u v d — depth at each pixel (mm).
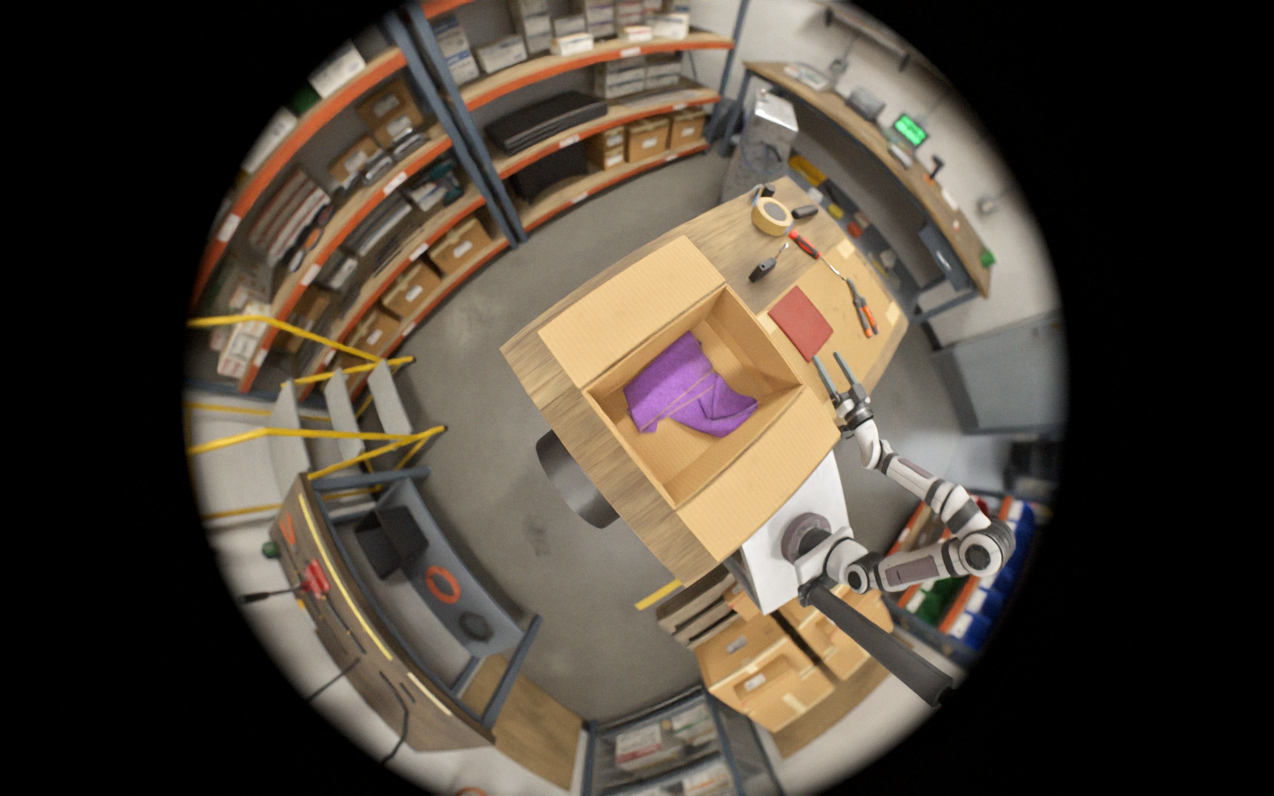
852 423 426
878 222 1386
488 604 1050
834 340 587
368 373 1323
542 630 1221
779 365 440
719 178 1683
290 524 446
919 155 726
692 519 374
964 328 1097
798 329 582
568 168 1420
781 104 838
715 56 1090
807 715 677
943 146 548
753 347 481
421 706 364
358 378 1301
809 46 692
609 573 1293
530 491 1361
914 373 1455
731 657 869
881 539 1269
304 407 981
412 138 612
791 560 599
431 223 1010
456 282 1420
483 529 1322
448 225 1044
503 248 1578
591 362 408
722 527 368
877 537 1273
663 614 1176
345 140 499
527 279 1537
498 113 950
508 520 1334
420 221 1017
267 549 376
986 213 535
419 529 1090
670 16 540
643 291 421
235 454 421
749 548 652
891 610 788
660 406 542
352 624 408
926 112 492
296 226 548
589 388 409
